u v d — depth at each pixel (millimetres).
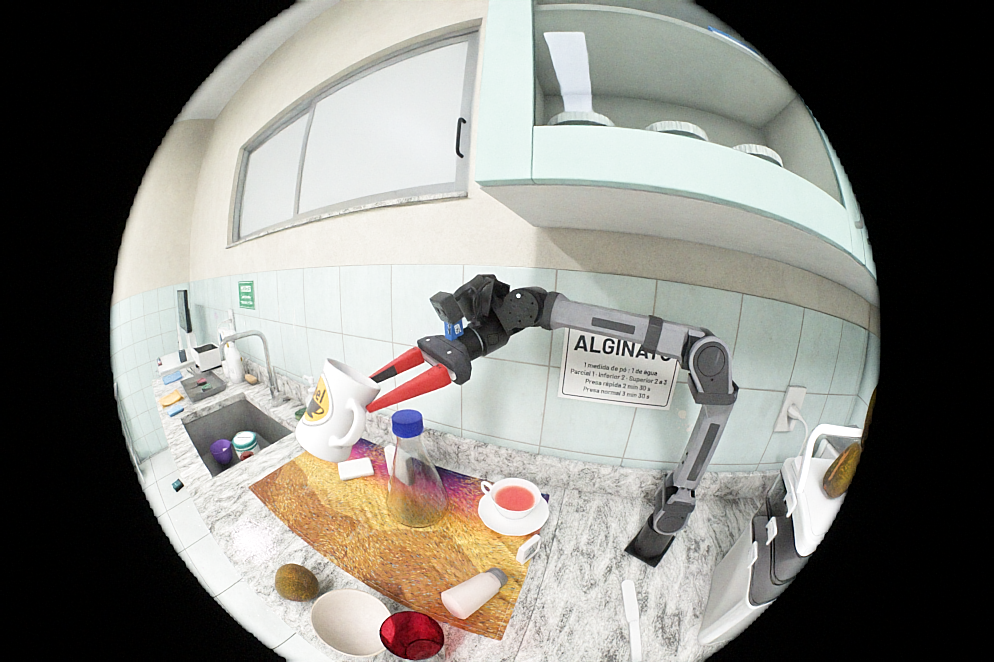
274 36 548
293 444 670
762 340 425
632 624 244
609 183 224
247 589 550
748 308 427
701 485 503
